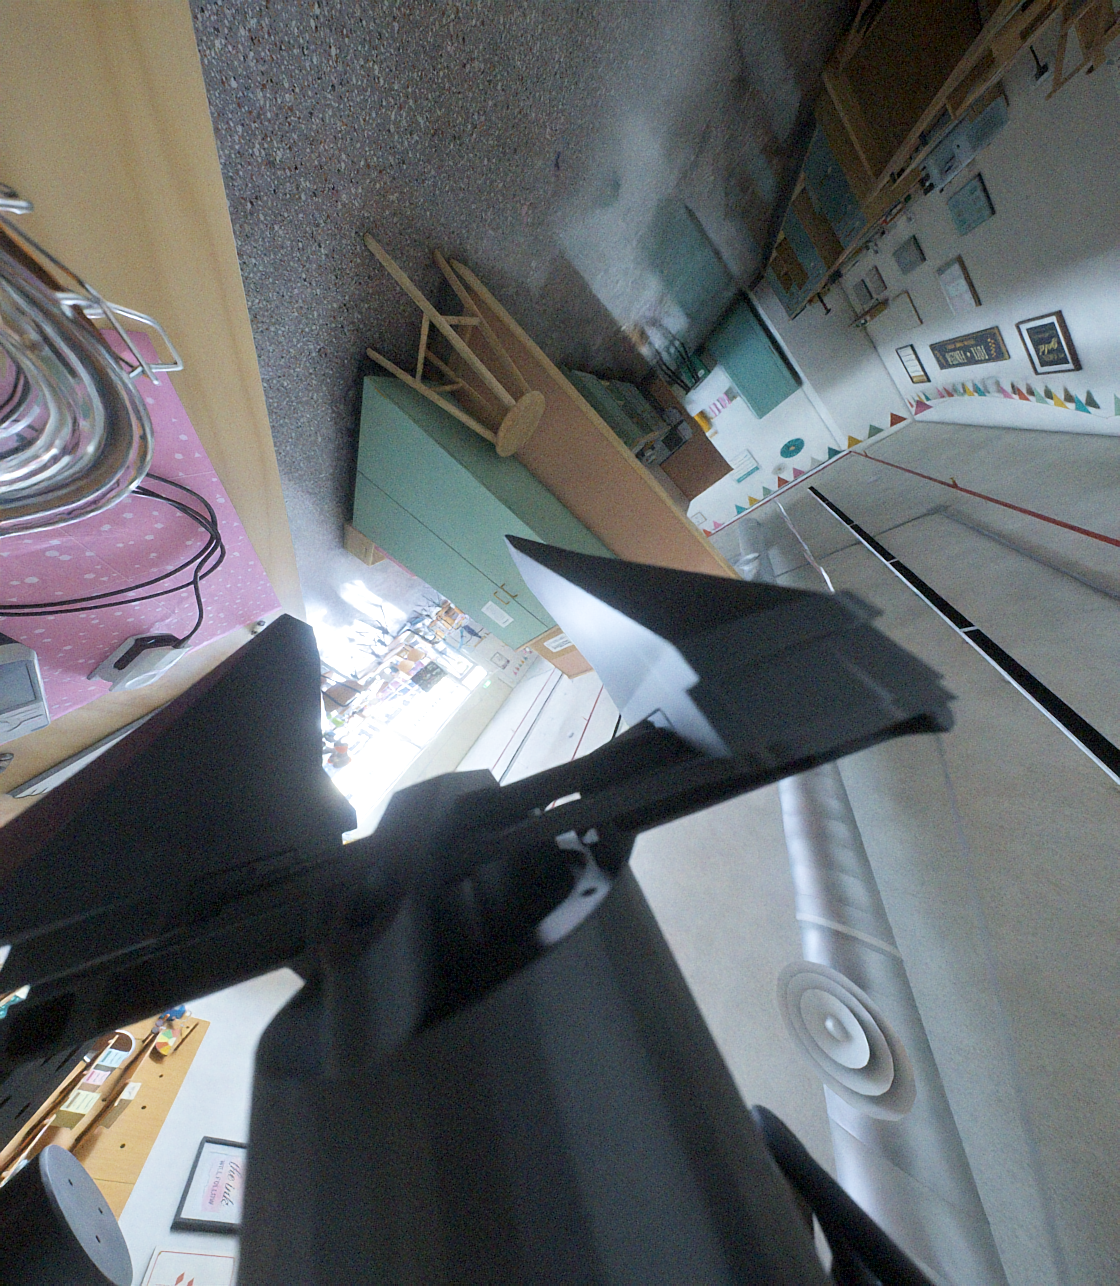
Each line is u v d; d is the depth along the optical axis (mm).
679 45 1000
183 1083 1987
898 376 4209
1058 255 1875
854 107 1686
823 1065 935
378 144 690
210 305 131
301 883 51
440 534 1455
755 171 1978
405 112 681
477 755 7013
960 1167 810
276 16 498
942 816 1454
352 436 1294
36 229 93
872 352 4279
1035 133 1629
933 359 3402
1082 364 2149
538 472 1428
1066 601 1739
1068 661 1553
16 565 152
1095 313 1902
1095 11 1070
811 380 4688
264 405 178
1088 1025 934
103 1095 1705
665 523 1366
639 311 2372
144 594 219
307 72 557
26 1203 91
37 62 77
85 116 86
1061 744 1371
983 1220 762
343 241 778
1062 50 1105
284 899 51
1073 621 1654
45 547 155
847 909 1227
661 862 2219
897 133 1801
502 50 715
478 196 921
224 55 492
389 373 1153
